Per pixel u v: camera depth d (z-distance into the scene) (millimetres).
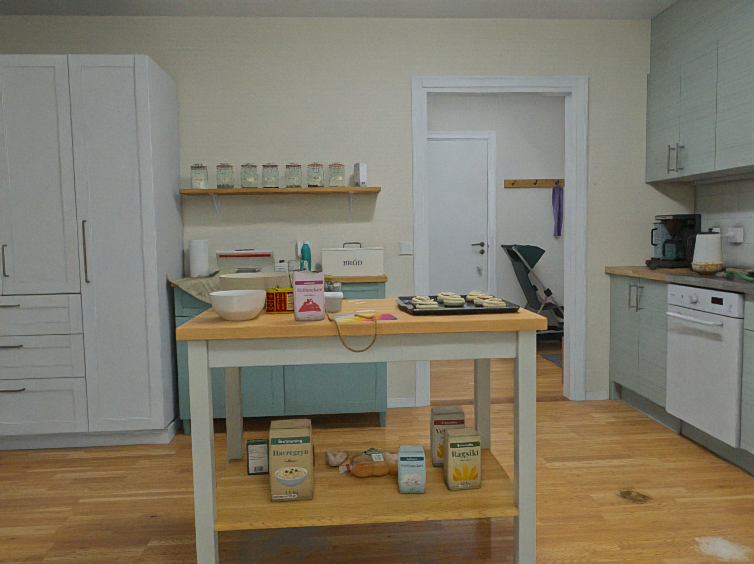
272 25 3811
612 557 2149
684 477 2827
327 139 3889
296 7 3657
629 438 3366
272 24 3811
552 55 3948
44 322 3259
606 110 4000
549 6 3715
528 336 1904
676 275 3222
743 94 3063
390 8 3701
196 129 3828
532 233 6186
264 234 3908
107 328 3288
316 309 1898
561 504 2571
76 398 3300
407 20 3866
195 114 3820
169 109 3609
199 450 1860
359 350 1813
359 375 3576
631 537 2286
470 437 2106
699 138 3440
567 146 4074
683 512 2479
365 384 3583
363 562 2146
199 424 1854
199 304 3479
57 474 2999
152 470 3029
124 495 2740
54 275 3247
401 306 2237
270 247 3917
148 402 3334
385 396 3591
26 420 3296
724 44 3202
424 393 4050
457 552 2201
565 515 2472
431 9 3730
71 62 3164
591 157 4018
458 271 6165
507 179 6125
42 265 3239
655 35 3921
